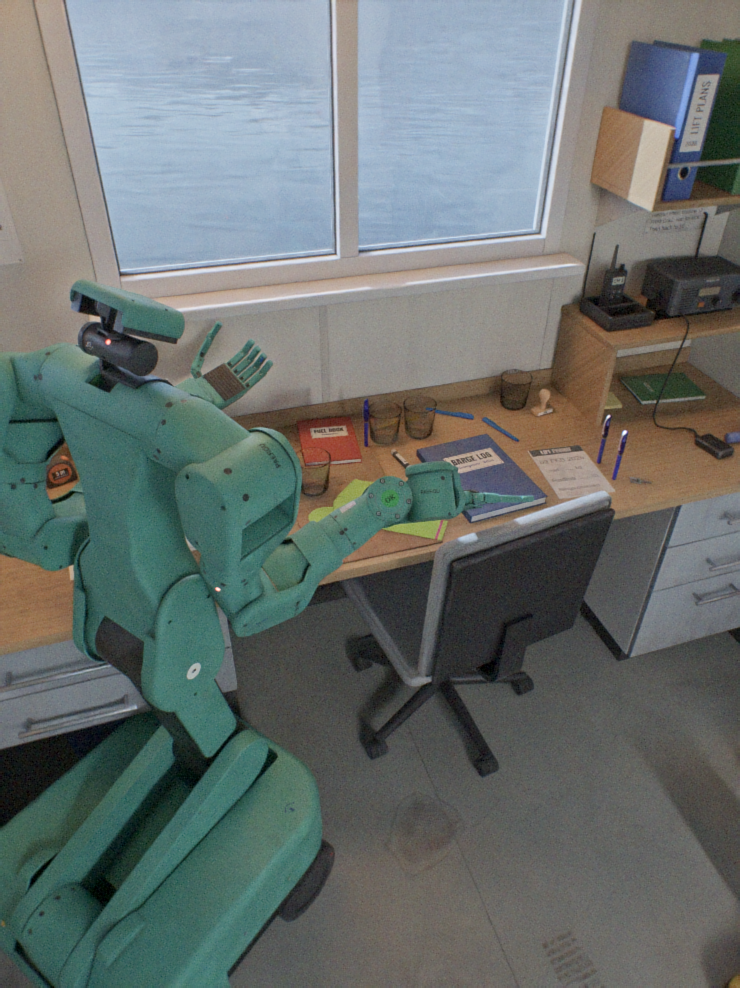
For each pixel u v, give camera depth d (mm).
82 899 1400
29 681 1465
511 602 1583
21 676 1502
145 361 967
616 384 2266
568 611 1735
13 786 1968
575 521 1511
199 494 898
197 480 889
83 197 1559
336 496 1797
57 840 1467
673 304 1970
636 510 1790
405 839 1869
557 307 2123
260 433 964
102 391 986
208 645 1230
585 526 1522
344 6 1507
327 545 1184
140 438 953
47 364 1041
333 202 1763
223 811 1516
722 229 2148
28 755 2042
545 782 2000
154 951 1315
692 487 1847
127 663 1204
